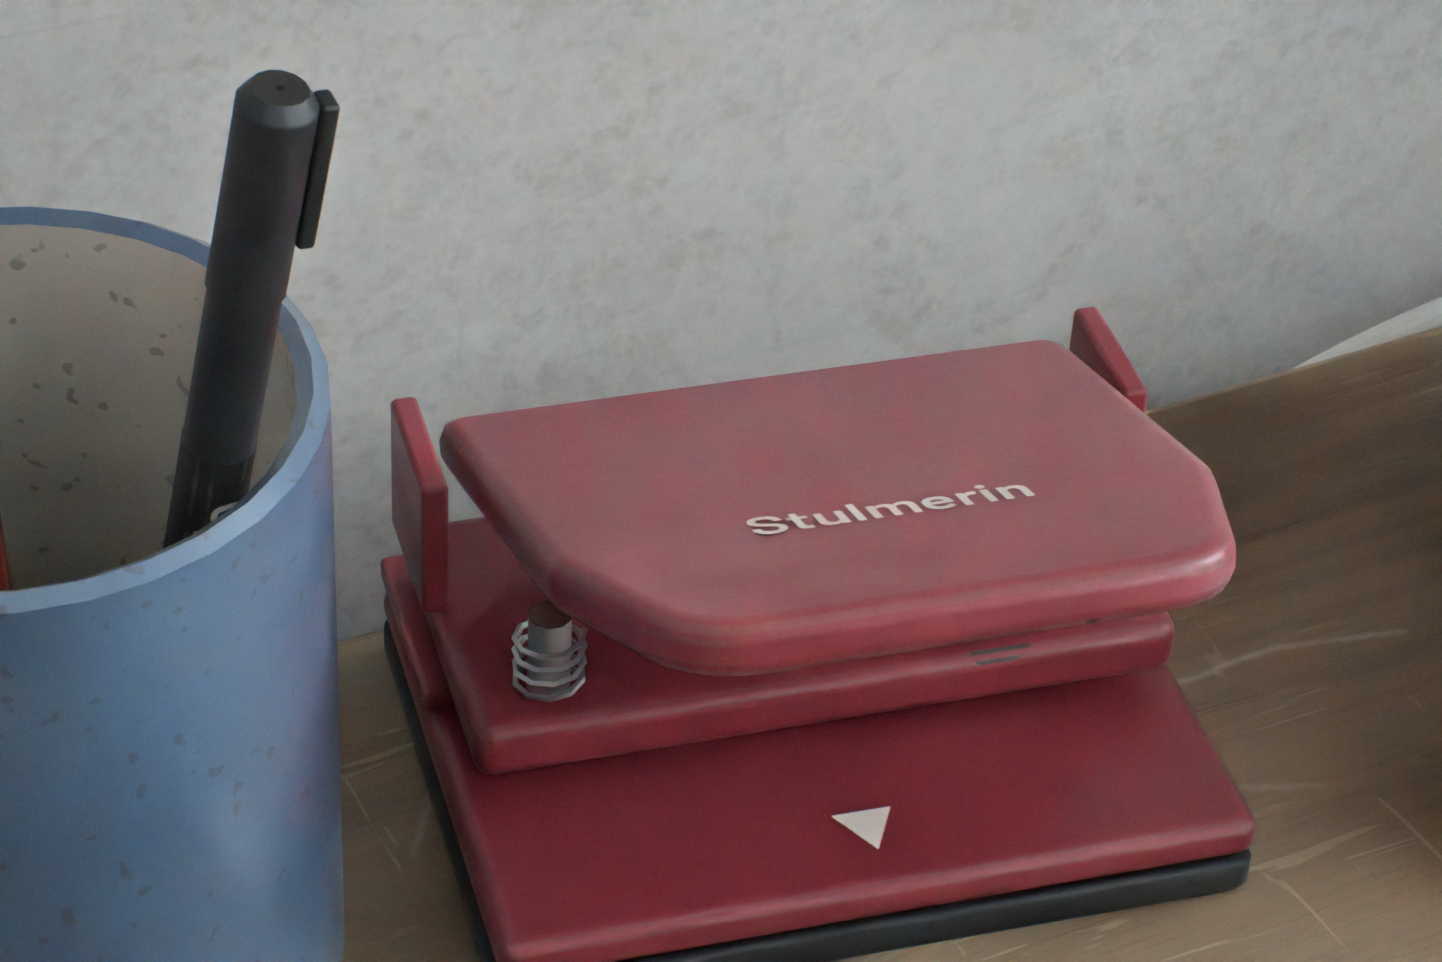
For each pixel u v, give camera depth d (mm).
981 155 579
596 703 497
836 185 568
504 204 538
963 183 581
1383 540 577
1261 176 613
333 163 519
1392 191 631
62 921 430
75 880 426
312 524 429
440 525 500
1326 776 533
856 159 567
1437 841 523
